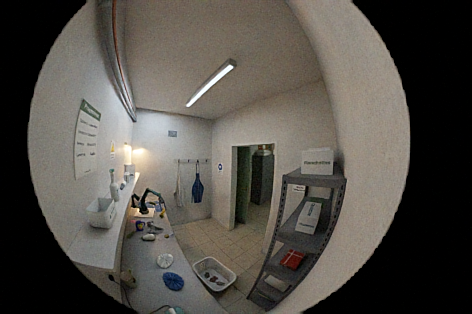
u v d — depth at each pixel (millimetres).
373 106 54
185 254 1205
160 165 2111
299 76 936
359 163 135
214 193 2629
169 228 1009
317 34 190
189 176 2466
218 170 2554
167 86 1297
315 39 263
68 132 180
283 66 852
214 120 2886
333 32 78
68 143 182
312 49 520
